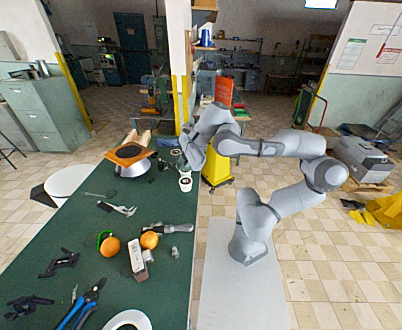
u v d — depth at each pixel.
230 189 2.225
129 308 0.600
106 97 5.096
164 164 1.278
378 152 2.222
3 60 2.415
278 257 1.552
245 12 5.251
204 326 0.684
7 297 0.609
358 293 1.355
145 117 1.981
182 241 0.805
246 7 5.182
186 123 0.702
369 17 2.542
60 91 2.451
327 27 5.470
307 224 1.849
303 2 5.113
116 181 1.109
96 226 0.847
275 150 0.592
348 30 2.635
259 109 4.861
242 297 0.767
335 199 2.168
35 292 0.624
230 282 0.812
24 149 2.596
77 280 0.660
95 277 0.671
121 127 3.531
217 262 0.882
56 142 2.549
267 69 6.198
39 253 0.733
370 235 1.777
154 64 6.104
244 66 6.089
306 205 0.653
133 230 0.839
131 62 6.068
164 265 0.718
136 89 5.981
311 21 5.380
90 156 2.666
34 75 2.147
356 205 2.057
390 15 2.528
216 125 0.636
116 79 5.955
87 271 0.687
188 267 0.716
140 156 1.087
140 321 0.565
